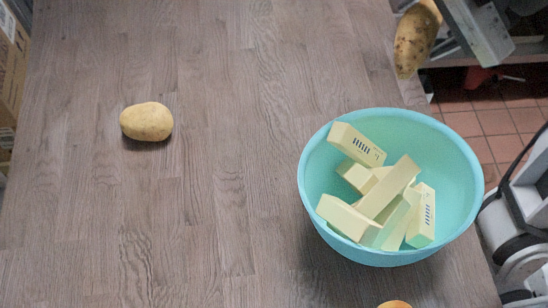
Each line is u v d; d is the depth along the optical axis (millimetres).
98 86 948
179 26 1029
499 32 398
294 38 1005
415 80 947
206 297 741
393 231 721
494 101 2033
